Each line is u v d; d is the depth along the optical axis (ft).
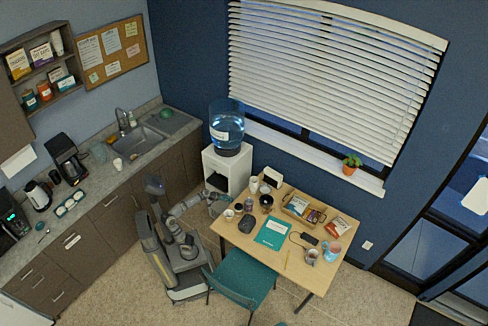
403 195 5.175
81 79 5.105
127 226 7.235
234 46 5.922
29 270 4.624
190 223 8.854
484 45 2.560
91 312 6.354
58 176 5.990
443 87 3.427
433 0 2.727
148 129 7.753
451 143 3.834
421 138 4.217
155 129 7.717
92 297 6.699
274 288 7.153
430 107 3.782
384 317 6.365
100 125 7.131
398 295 6.817
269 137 6.635
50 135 5.810
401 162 4.789
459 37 2.786
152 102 8.399
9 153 4.125
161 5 6.107
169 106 8.655
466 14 2.499
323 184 6.575
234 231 5.922
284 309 6.780
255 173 8.061
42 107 4.485
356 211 6.373
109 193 6.057
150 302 6.803
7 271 4.137
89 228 5.954
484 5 2.213
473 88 3.056
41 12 4.111
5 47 3.296
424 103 3.970
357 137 5.317
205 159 6.954
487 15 2.267
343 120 5.277
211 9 5.352
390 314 6.407
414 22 3.146
